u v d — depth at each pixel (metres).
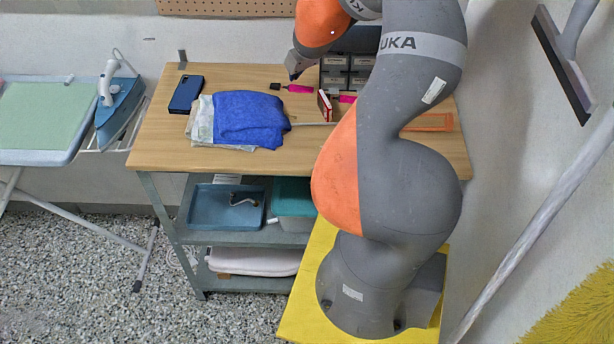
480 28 1.156
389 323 0.896
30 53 1.468
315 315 0.958
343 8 0.886
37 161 1.249
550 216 0.660
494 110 1.044
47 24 1.379
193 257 2.025
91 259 2.031
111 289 1.937
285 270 1.738
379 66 0.679
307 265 1.034
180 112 1.299
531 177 0.850
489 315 1.039
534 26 0.737
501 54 1.013
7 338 1.808
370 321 0.889
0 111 1.372
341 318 0.916
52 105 1.387
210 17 1.333
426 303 0.874
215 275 1.831
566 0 0.747
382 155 0.651
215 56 1.442
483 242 1.089
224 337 1.798
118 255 2.043
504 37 0.999
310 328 0.940
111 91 1.339
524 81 0.892
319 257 1.047
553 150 0.773
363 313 0.879
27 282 1.963
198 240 1.511
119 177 1.969
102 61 1.479
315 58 1.131
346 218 0.676
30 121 1.342
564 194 0.619
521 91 0.904
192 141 1.207
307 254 1.052
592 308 0.526
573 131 0.713
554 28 0.675
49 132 1.312
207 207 1.594
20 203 2.157
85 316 1.861
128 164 1.177
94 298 1.911
